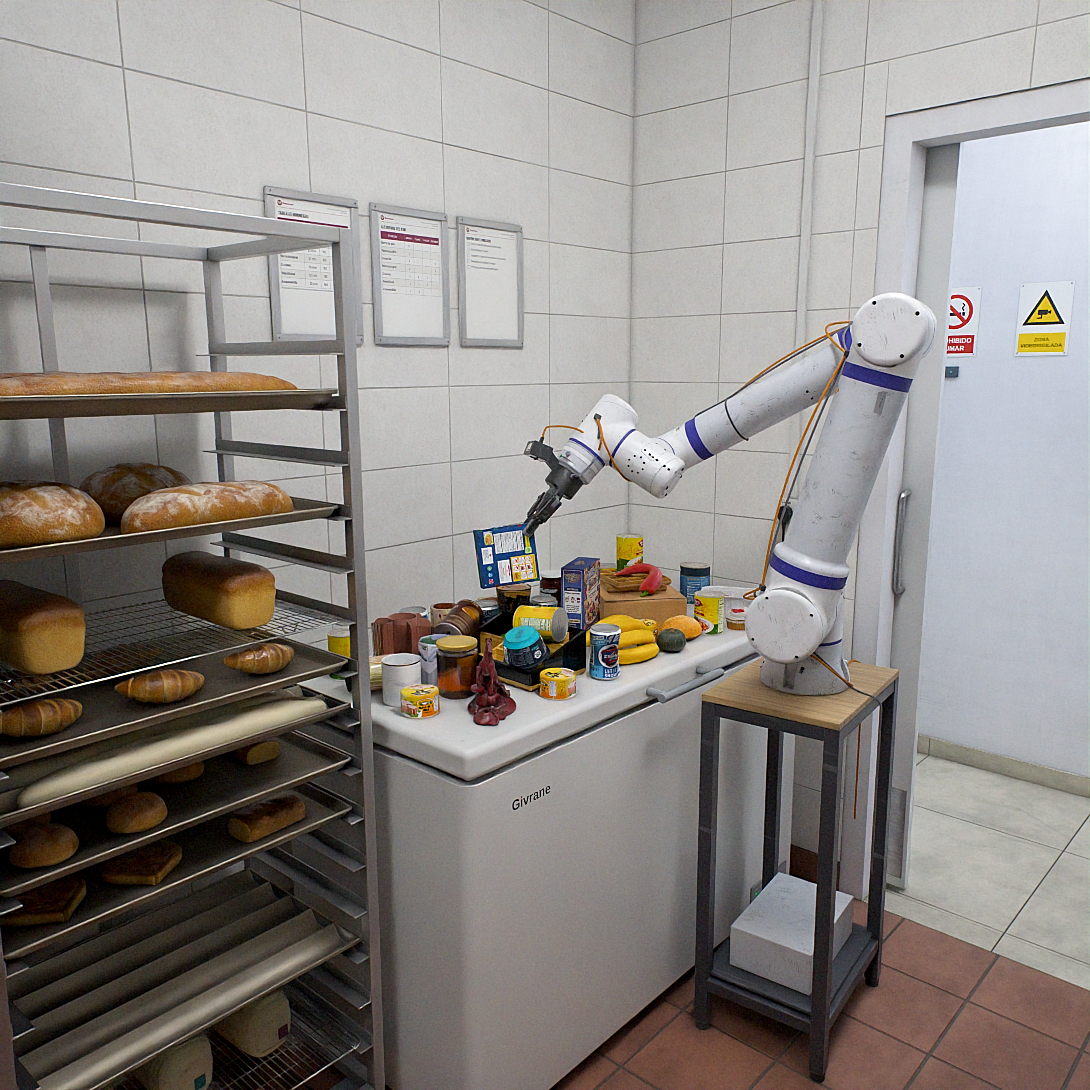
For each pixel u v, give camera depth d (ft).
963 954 8.367
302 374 7.089
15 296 5.597
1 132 5.450
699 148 9.151
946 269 8.224
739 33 8.720
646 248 9.712
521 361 8.819
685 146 9.249
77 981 5.712
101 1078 5.012
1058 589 11.256
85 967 5.763
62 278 5.774
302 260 6.955
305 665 5.763
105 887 5.074
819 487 6.145
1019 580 11.527
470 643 6.417
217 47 6.318
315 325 7.102
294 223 4.965
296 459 5.689
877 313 5.756
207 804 5.323
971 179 11.255
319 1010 6.447
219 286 6.172
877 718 8.917
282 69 6.680
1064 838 10.397
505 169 8.373
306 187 6.927
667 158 9.401
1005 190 11.033
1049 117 7.206
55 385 4.315
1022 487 11.355
